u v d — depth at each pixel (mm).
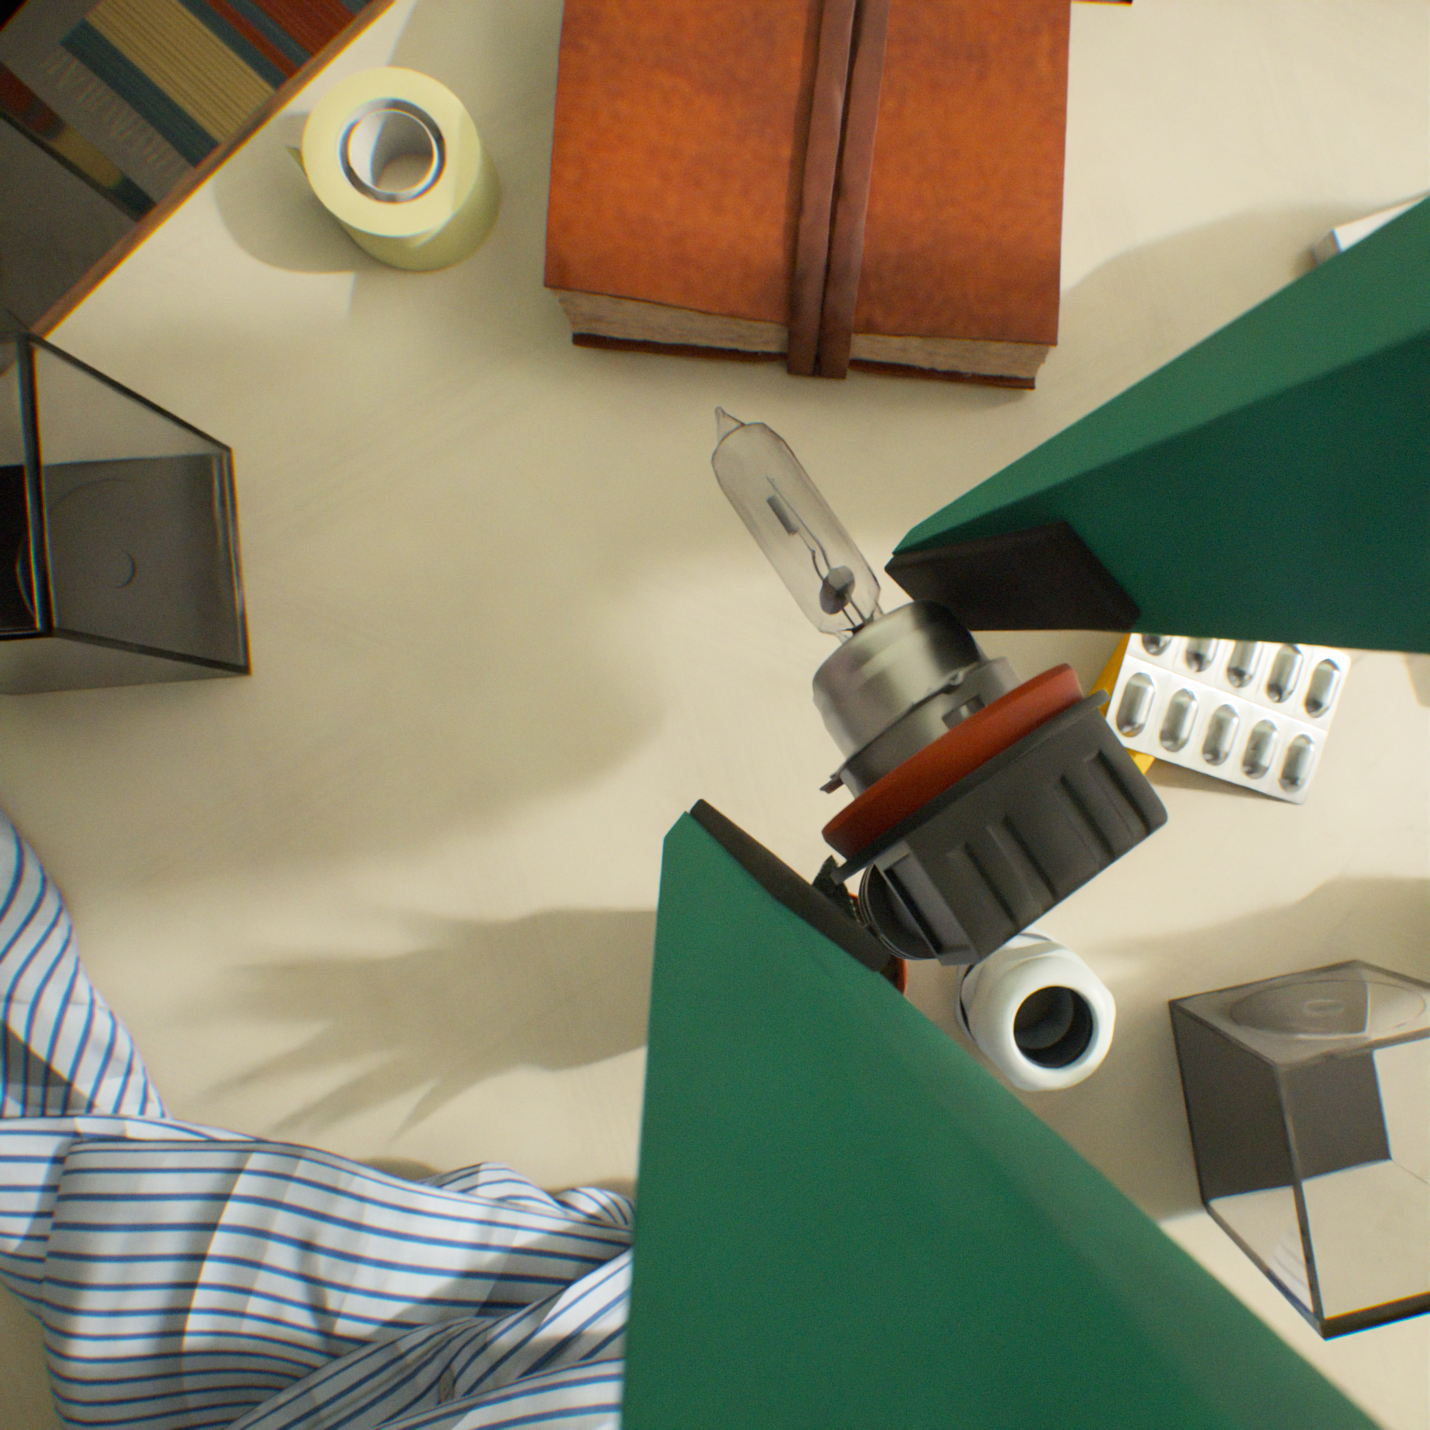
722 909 56
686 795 301
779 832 304
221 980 286
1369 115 325
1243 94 321
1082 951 314
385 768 291
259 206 288
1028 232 279
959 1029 310
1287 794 319
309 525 289
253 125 288
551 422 297
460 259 293
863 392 307
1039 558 66
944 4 279
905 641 78
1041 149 281
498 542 295
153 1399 241
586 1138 297
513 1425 191
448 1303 247
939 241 278
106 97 965
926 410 309
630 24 265
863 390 307
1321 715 316
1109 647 315
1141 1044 316
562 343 297
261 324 288
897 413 308
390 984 291
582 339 292
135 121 969
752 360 299
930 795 72
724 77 271
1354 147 325
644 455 300
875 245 277
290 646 288
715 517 302
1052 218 280
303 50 983
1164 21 318
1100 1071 315
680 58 268
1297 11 323
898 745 76
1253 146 321
